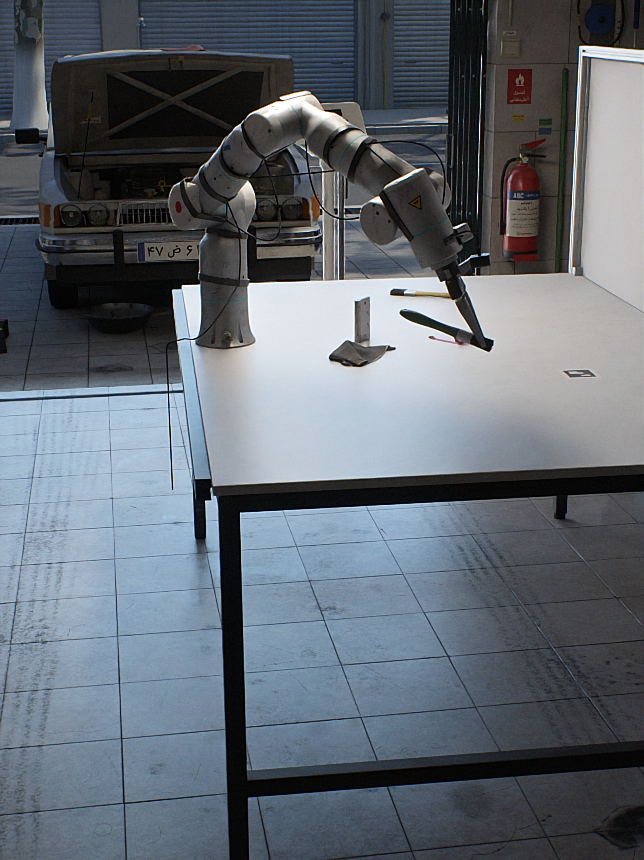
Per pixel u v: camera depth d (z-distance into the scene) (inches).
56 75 288.63
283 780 105.87
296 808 117.01
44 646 147.11
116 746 127.04
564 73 231.54
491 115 234.79
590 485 101.75
